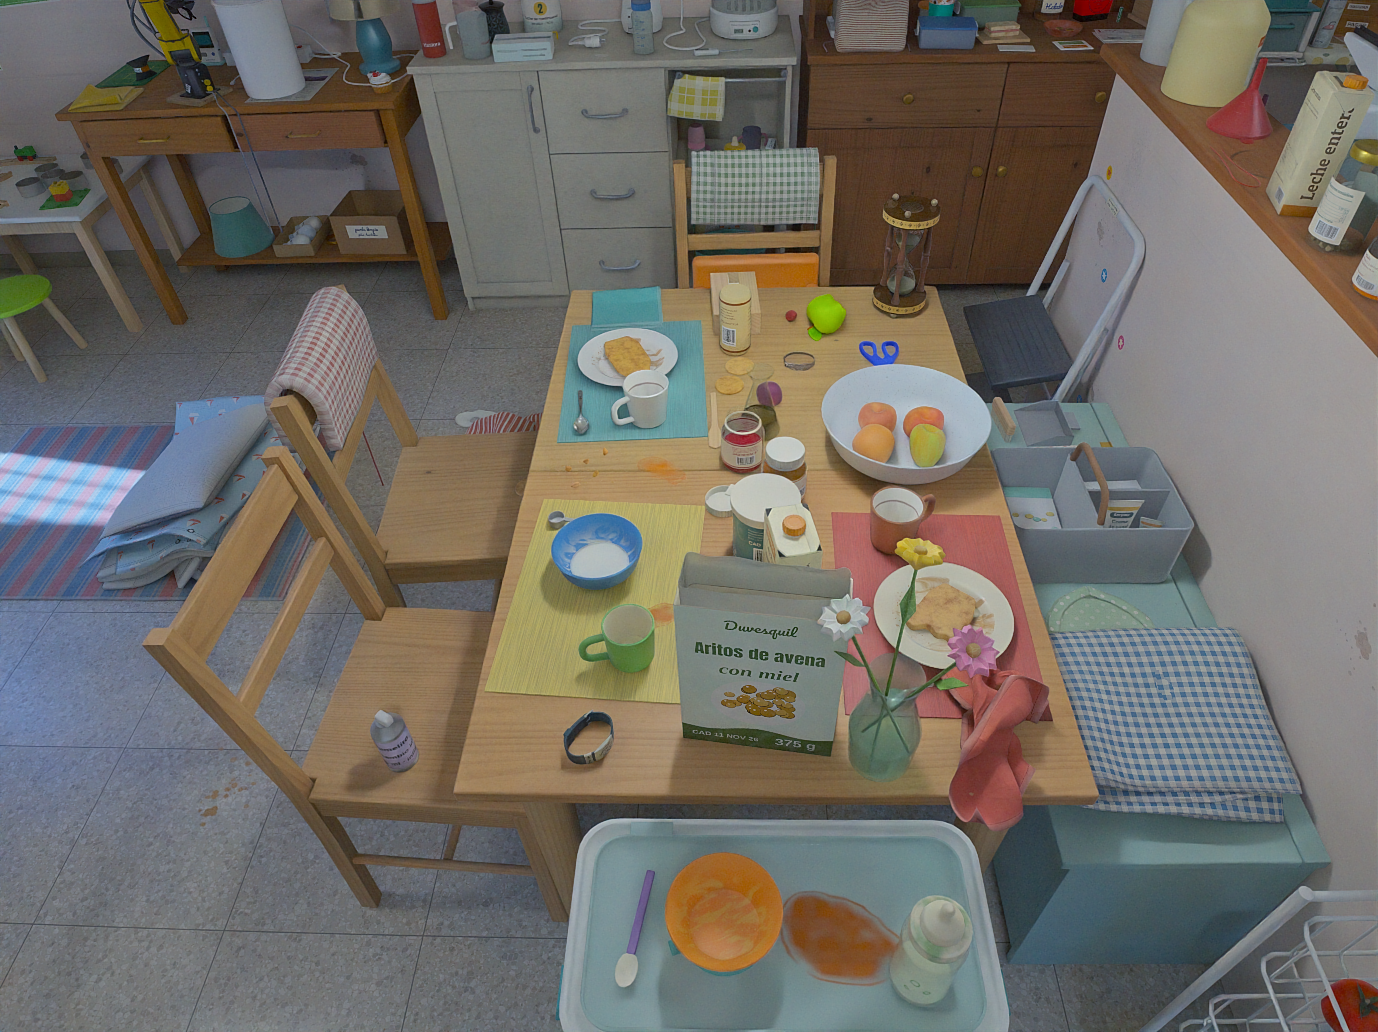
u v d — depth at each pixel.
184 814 1.884
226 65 2.988
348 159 3.316
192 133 2.752
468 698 1.536
